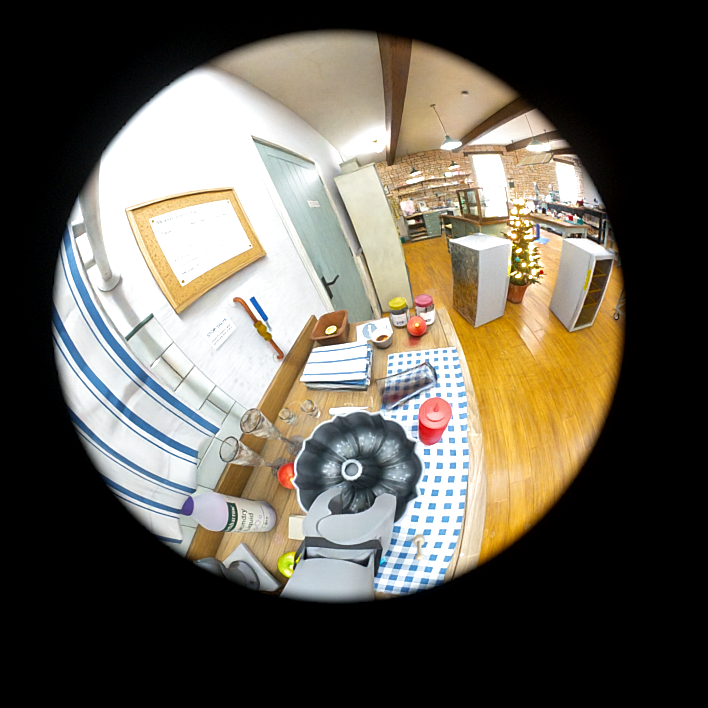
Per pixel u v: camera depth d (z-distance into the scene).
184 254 0.290
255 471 0.318
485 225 1.366
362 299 1.730
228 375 0.383
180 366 0.260
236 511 0.137
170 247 0.252
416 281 2.640
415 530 0.116
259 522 0.150
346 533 0.060
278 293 0.632
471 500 0.118
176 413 0.114
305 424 0.428
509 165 2.131
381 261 1.852
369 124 1.544
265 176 0.569
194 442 0.123
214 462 0.245
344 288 1.307
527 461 0.318
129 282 0.167
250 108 0.411
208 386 0.314
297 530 0.154
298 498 0.185
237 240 0.452
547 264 1.321
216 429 0.148
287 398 0.540
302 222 0.874
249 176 0.502
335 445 0.334
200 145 0.258
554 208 1.324
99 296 0.098
